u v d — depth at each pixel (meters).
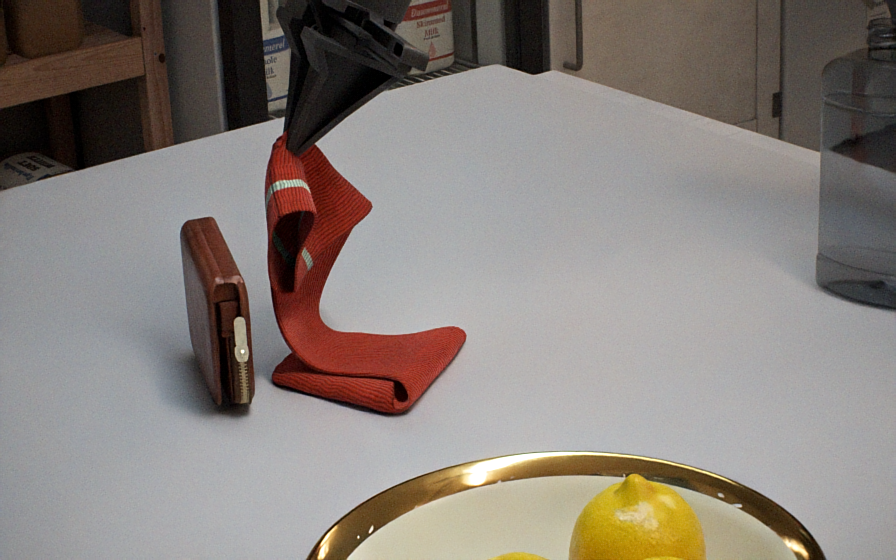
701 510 0.861
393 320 1.229
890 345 1.157
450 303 1.251
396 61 1.025
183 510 1.002
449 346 1.158
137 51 2.929
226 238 1.385
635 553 0.797
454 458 1.045
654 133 1.572
